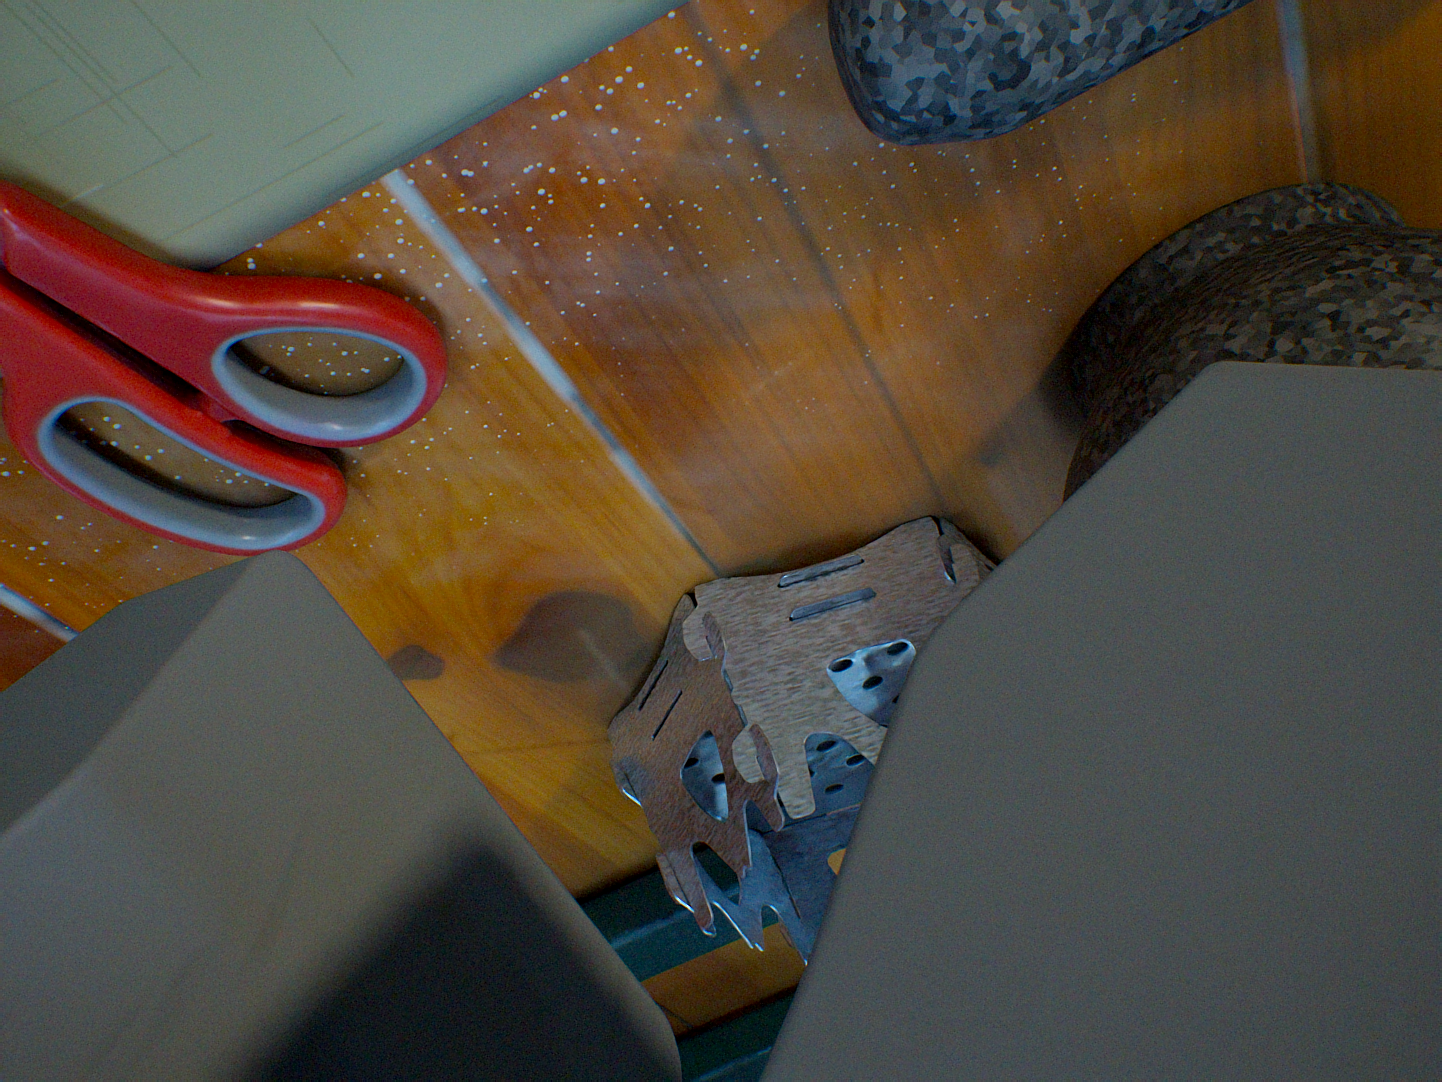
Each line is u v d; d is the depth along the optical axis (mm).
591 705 463
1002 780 57
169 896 91
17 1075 84
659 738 448
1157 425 75
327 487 349
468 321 338
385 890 108
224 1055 93
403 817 113
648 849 539
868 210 342
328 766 107
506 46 289
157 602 107
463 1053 111
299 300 310
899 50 271
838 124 322
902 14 270
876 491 418
